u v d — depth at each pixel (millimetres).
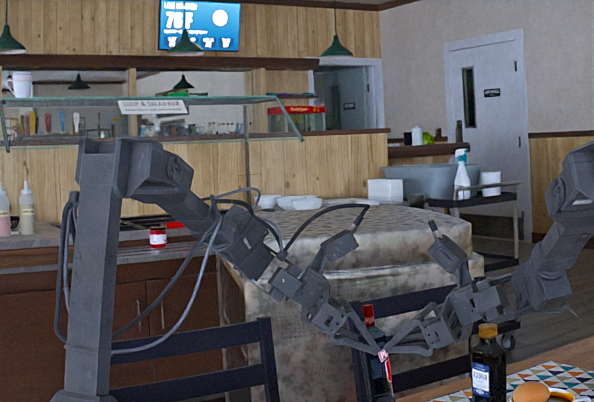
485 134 8271
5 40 5335
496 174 3902
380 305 1667
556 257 854
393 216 2214
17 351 2608
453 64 8717
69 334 684
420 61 9224
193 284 3039
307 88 9230
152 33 8203
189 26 8272
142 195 817
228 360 2326
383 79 9869
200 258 3090
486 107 8258
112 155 724
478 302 967
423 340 1710
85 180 727
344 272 1833
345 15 9643
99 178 722
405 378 1666
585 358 1404
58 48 7601
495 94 8137
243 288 1871
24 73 3048
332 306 976
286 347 1766
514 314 943
